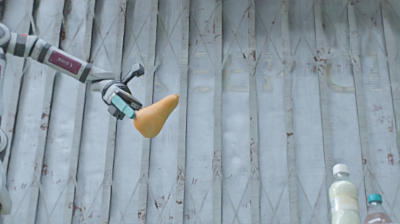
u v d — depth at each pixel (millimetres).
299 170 2373
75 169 2417
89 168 2443
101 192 2396
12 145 2512
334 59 2569
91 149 2477
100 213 2360
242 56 2608
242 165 2399
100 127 2516
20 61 2652
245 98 2522
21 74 2621
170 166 2420
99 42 2693
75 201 2388
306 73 2550
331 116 2459
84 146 2485
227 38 2652
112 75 2074
